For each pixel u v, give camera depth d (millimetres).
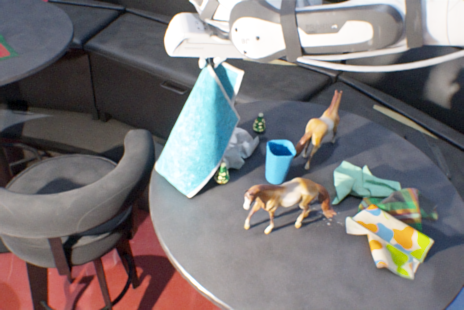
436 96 1769
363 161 1206
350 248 964
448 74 1730
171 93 2005
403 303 870
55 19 1700
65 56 2123
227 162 1122
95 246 1244
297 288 872
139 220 2190
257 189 862
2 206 1027
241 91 1818
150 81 2023
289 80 1919
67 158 1477
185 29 789
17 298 1806
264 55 655
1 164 1907
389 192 1097
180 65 1929
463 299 976
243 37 643
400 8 548
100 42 2027
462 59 1699
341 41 590
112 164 1485
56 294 1837
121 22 2209
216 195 1050
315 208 1049
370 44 577
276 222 1002
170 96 2018
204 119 961
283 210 1033
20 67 1406
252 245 944
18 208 1026
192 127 972
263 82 1890
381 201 1076
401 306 864
